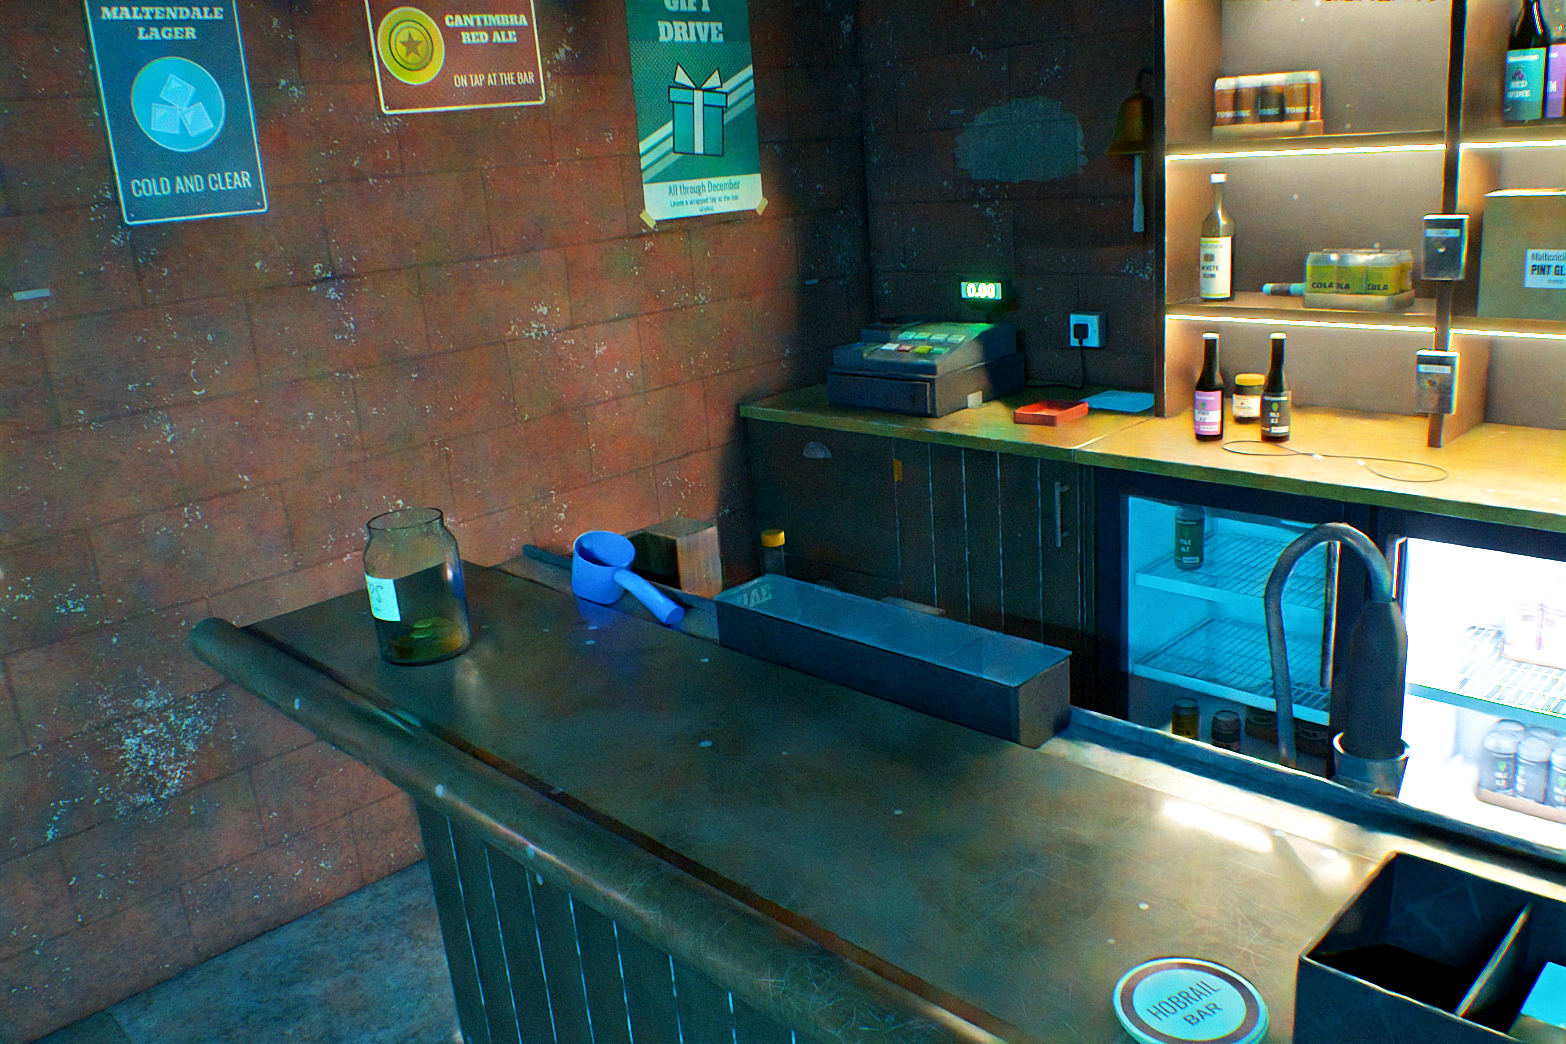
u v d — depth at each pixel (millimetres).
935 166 3605
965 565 3125
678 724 1245
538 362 3093
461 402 2961
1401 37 2613
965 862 967
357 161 2686
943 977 836
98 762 2501
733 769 1145
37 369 2311
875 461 3253
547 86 2984
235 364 2574
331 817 2890
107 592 2465
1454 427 2569
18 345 2282
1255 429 2806
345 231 2694
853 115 3722
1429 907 749
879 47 3633
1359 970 743
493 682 1384
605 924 1526
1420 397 2506
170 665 2575
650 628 1505
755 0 3389
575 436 3206
